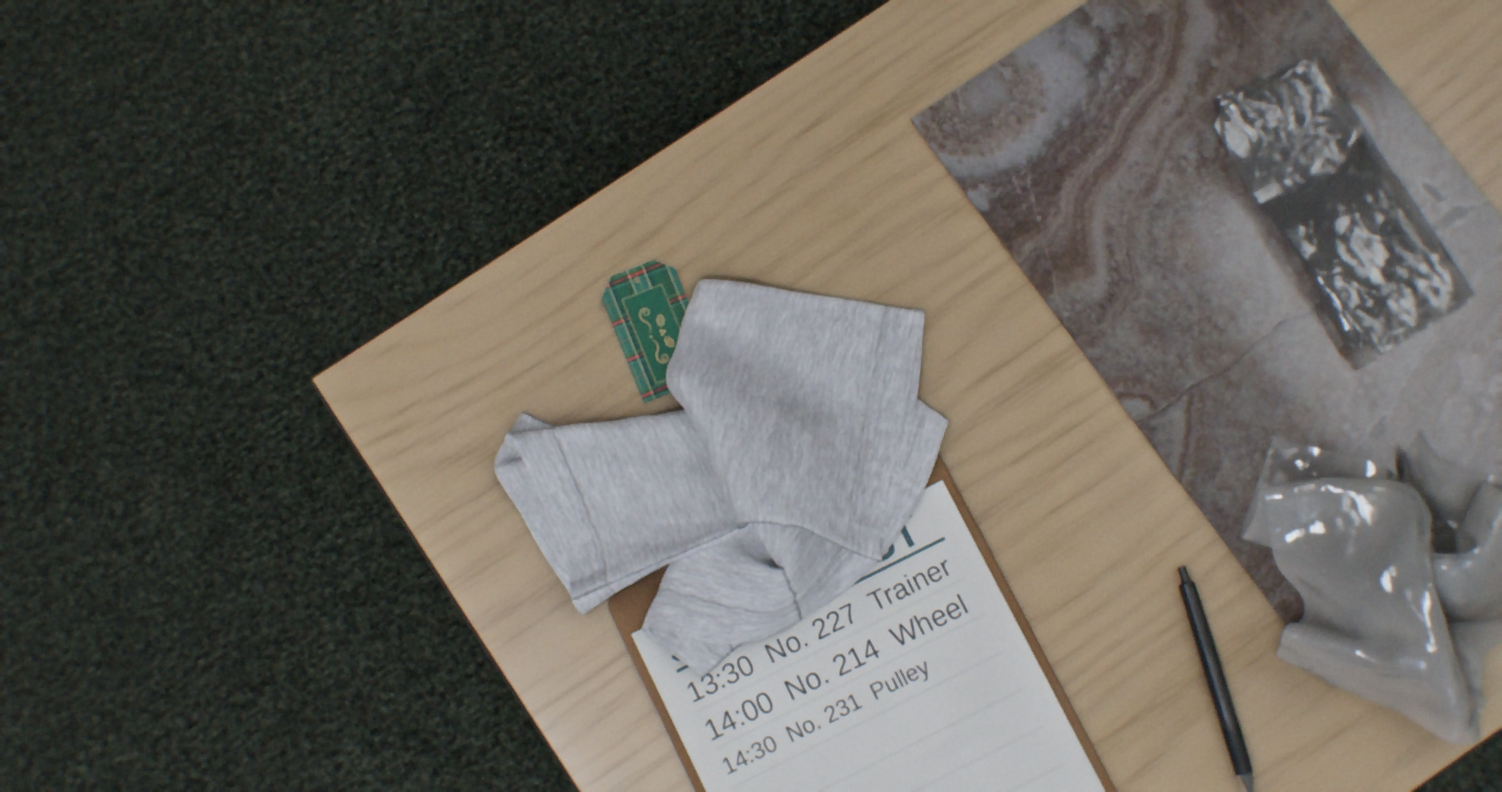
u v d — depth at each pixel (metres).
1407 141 1.103
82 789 1.805
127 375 1.881
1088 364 1.085
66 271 1.903
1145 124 1.109
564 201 1.905
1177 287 1.090
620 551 1.057
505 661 1.061
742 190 1.110
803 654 1.053
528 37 1.939
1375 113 1.107
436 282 1.892
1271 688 1.048
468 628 1.825
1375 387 1.076
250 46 1.945
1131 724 1.046
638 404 1.087
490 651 1.063
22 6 1.959
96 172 1.923
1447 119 1.108
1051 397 1.082
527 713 1.058
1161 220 1.098
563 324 1.098
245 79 1.938
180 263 1.902
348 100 1.931
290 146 1.923
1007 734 1.042
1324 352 1.080
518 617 1.066
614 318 1.096
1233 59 1.115
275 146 1.923
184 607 1.836
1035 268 1.094
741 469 1.028
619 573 1.046
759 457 1.031
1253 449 1.071
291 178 1.916
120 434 1.870
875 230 1.104
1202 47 1.117
